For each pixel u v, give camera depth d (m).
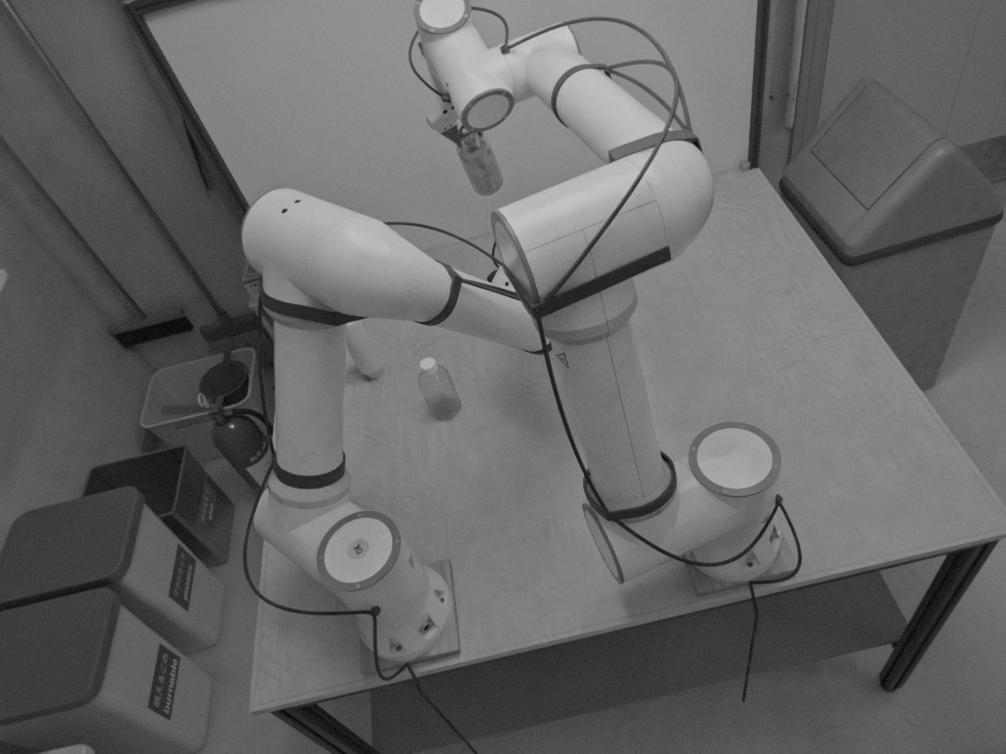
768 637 1.502
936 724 1.541
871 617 1.489
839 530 1.080
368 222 0.806
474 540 1.189
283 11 1.298
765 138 2.319
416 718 1.533
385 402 1.429
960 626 1.657
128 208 2.163
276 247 0.831
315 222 0.810
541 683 1.530
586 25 1.401
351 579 0.925
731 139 1.640
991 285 2.285
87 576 1.609
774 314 1.382
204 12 1.279
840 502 1.109
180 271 2.354
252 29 1.312
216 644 1.992
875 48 2.135
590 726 1.671
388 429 1.382
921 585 1.732
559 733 1.674
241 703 1.868
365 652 1.080
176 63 1.334
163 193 2.144
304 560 0.992
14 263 2.059
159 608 1.771
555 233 0.666
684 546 0.921
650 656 1.523
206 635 1.945
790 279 1.434
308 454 0.964
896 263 1.662
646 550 0.905
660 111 1.561
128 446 2.387
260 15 1.297
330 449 0.978
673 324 1.416
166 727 1.672
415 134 1.511
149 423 2.305
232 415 2.001
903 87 2.246
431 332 1.536
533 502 1.214
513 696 1.524
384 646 1.039
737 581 1.041
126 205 2.155
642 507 0.862
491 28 1.377
